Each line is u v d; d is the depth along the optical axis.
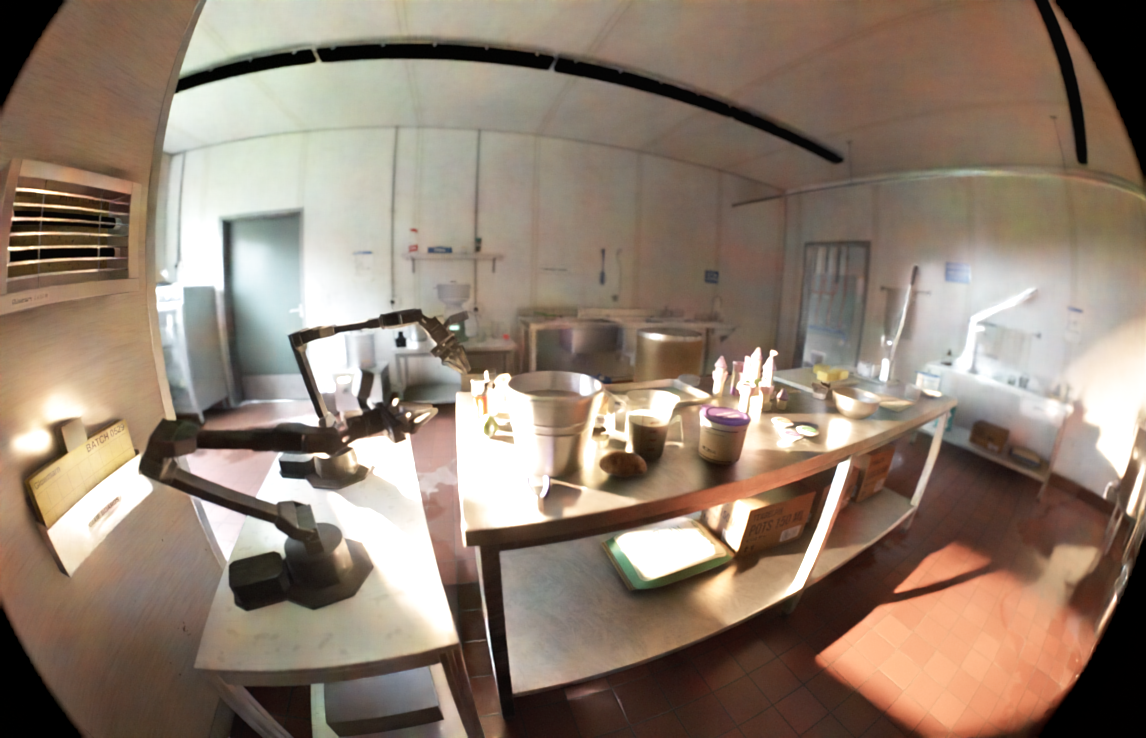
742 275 4.507
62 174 0.181
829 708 0.657
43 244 0.196
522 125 3.167
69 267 0.287
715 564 1.193
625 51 1.877
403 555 0.662
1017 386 1.521
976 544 1.109
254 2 0.919
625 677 0.945
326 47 1.503
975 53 0.691
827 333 5.796
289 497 0.791
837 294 5.521
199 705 0.393
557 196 3.609
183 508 0.682
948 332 2.474
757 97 2.195
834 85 1.727
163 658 0.368
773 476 0.770
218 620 0.375
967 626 0.678
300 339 0.811
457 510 1.892
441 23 1.553
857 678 0.728
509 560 1.293
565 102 2.673
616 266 3.965
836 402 1.101
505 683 0.723
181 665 0.421
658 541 1.269
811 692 0.745
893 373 3.145
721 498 0.773
